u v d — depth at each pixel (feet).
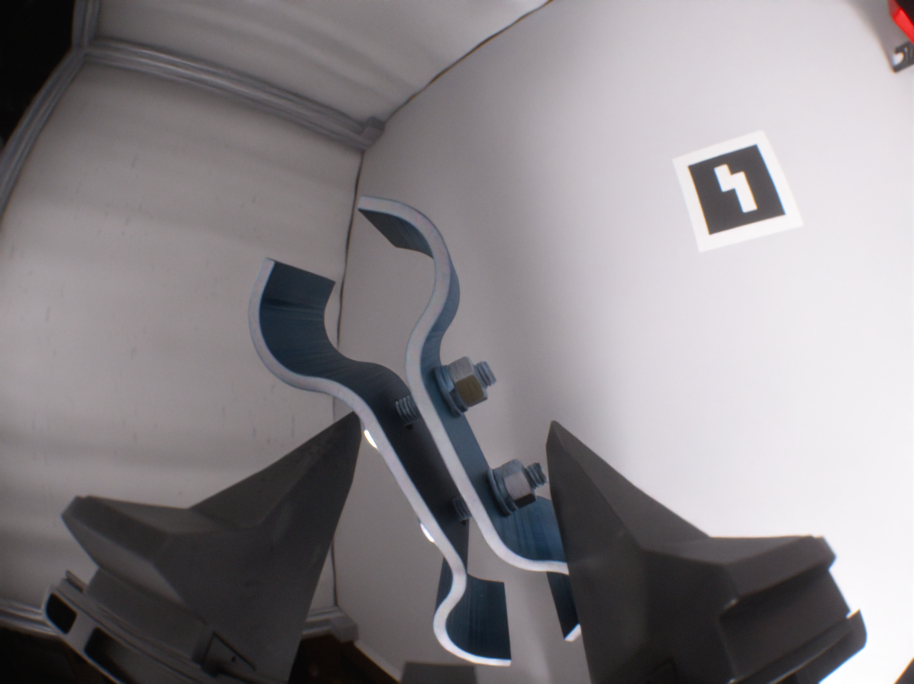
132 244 1.417
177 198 1.612
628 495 0.238
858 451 0.472
